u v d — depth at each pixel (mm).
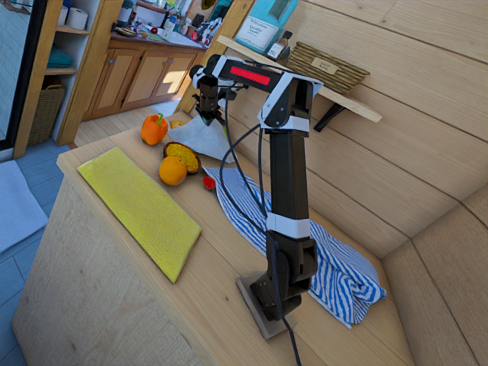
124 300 472
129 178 570
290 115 445
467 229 545
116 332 496
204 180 661
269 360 368
